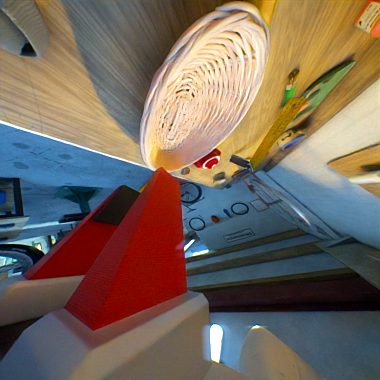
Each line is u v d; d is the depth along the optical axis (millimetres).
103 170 1197
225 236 2546
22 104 108
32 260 782
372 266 662
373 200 500
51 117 125
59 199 1344
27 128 125
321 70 228
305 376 116
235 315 1108
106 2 80
